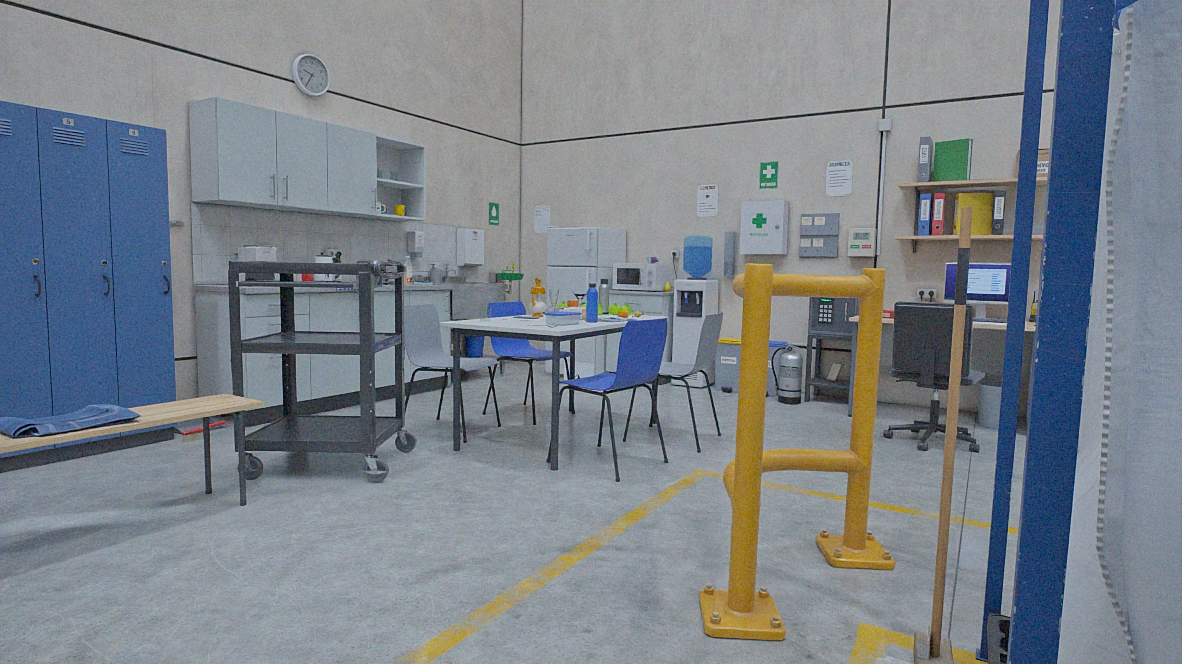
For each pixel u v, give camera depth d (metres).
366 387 3.098
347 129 4.889
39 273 3.219
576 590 2.133
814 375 5.646
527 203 7.192
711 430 4.339
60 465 3.309
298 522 2.647
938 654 1.687
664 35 6.210
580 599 2.075
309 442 3.125
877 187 5.323
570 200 6.894
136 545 2.395
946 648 1.728
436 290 5.429
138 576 2.158
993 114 4.866
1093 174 0.594
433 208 6.137
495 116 6.798
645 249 6.470
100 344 3.465
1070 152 0.602
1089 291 0.602
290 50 4.808
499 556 2.374
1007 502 1.726
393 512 2.778
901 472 3.484
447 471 3.354
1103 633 0.856
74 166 3.314
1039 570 0.637
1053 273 0.615
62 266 3.299
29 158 3.155
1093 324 1.468
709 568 2.310
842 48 5.388
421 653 1.765
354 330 4.752
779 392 5.318
